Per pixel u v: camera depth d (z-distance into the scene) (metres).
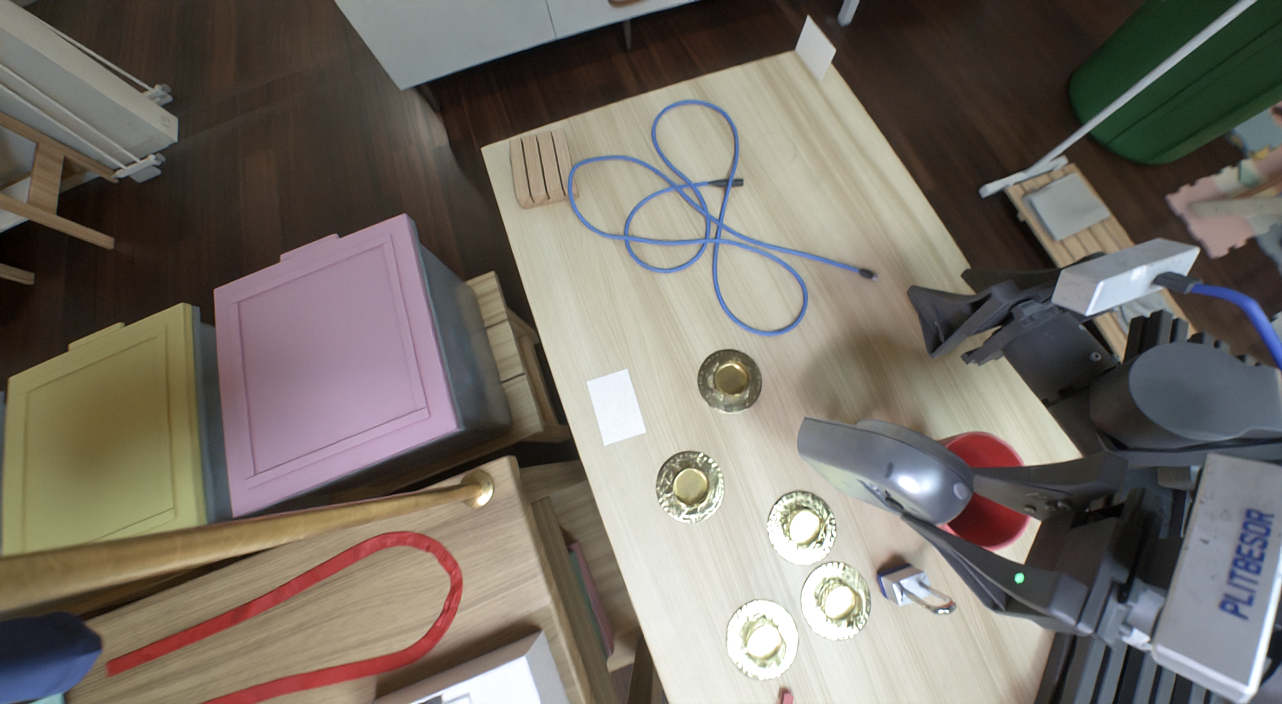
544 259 0.499
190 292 1.264
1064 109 1.483
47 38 1.061
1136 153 1.381
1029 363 0.287
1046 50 1.572
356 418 0.510
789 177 0.533
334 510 0.208
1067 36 1.600
